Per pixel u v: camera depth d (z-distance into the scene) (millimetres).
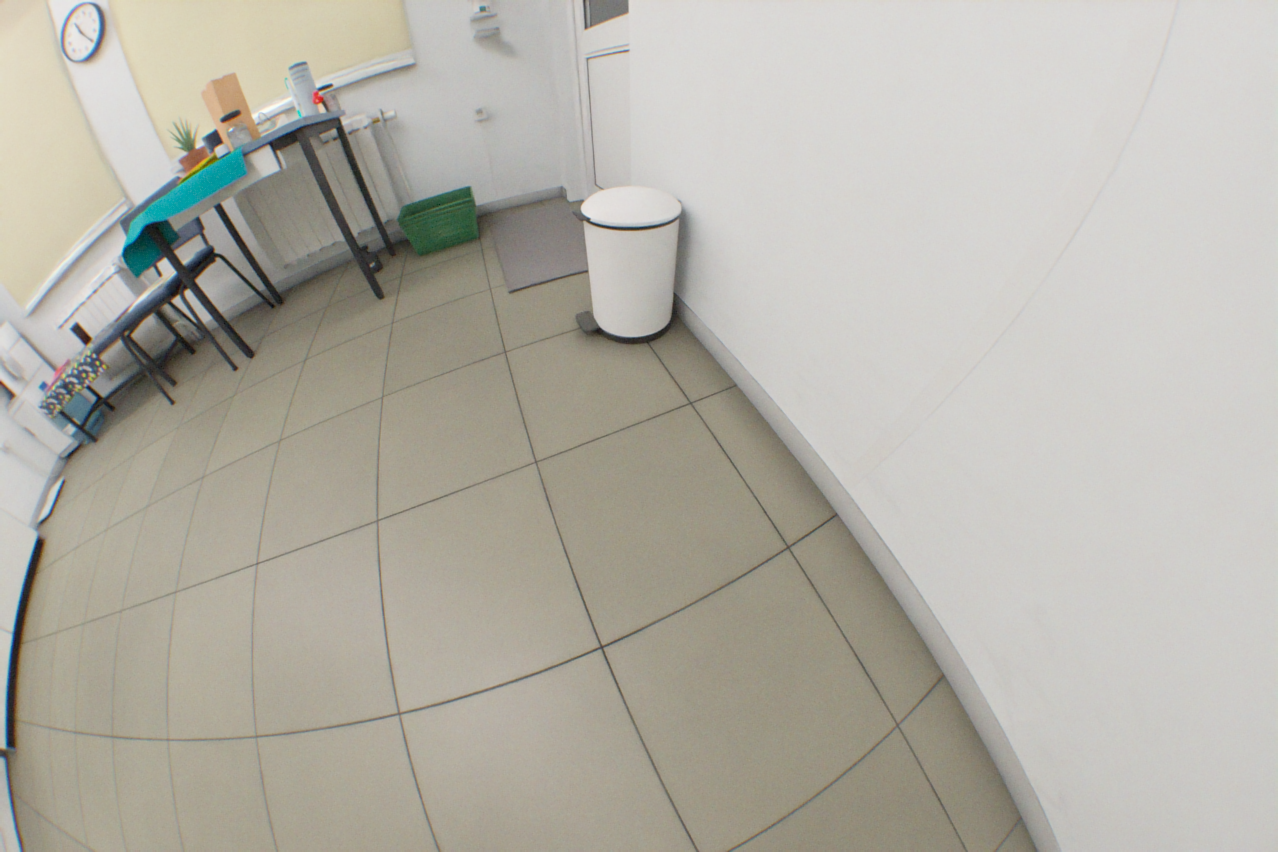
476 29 988
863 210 379
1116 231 120
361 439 758
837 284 473
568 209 1649
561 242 1380
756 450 733
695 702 440
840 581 546
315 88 729
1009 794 224
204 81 502
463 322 1047
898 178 312
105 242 535
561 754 390
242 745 283
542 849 290
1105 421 171
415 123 1193
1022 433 267
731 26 396
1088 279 160
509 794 343
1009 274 237
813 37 300
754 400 802
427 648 479
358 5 677
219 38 425
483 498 667
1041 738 208
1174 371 98
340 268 1447
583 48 1053
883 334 426
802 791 333
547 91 1344
